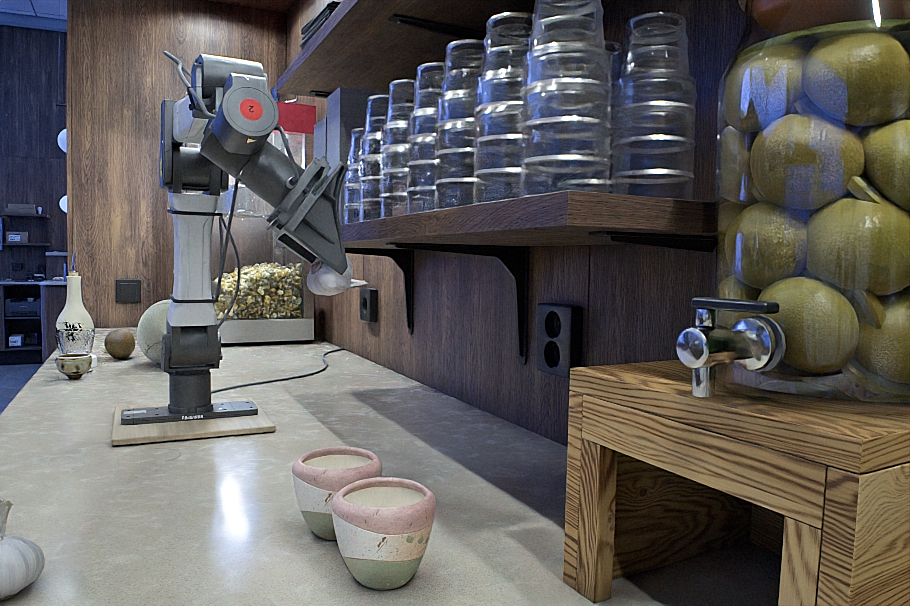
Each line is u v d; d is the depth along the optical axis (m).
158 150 2.394
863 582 0.320
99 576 0.519
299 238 0.713
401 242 0.909
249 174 0.723
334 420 1.058
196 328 0.987
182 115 0.883
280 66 2.566
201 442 0.914
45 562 0.538
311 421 1.048
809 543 0.336
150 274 2.410
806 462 0.337
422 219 0.661
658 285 0.762
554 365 0.938
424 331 1.377
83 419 1.024
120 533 0.603
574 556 0.516
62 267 7.033
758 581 0.530
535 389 1.000
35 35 7.177
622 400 0.464
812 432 0.334
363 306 1.685
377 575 0.497
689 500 0.566
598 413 0.488
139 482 0.743
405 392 1.295
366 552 0.489
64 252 7.015
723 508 0.587
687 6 0.712
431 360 1.347
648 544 0.547
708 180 0.692
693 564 0.562
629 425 0.458
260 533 0.614
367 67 1.142
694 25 0.704
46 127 7.293
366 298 1.652
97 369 1.483
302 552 0.576
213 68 0.710
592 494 0.495
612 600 0.500
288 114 1.936
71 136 2.267
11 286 7.229
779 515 0.578
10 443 0.880
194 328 0.986
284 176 0.730
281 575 0.532
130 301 2.377
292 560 0.559
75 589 0.496
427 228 0.650
